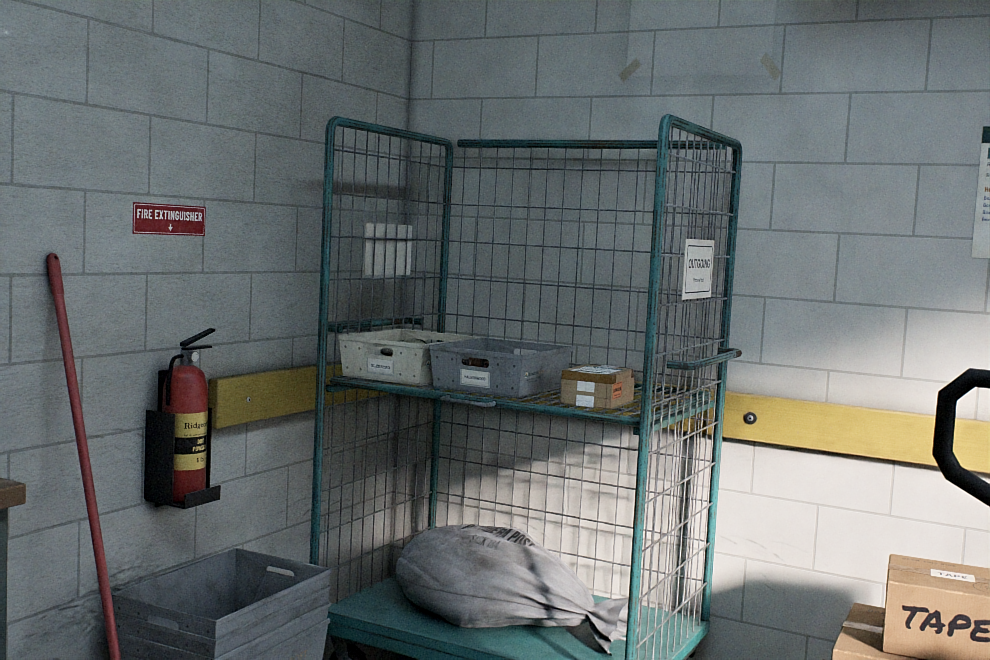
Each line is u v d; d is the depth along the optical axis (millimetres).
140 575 2830
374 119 3601
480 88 3646
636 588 2654
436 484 3711
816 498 3190
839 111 3101
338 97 3414
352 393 3563
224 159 2976
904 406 3060
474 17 3643
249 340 3135
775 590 3263
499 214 3638
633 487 3462
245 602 3033
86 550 2661
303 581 2800
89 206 2577
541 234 3568
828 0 3099
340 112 3430
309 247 3348
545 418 3597
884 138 3047
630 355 3443
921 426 3008
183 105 2822
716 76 3264
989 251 2933
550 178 3542
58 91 2470
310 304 3378
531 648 2984
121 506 2750
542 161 3552
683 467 3379
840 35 3088
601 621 3022
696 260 2862
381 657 3403
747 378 3268
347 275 3541
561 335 3553
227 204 3003
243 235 3073
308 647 2857
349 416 3621
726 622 3340
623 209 3427
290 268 3274
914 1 2991
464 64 3670
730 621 3334
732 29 3233
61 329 2467
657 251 2581
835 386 3147
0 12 2320
